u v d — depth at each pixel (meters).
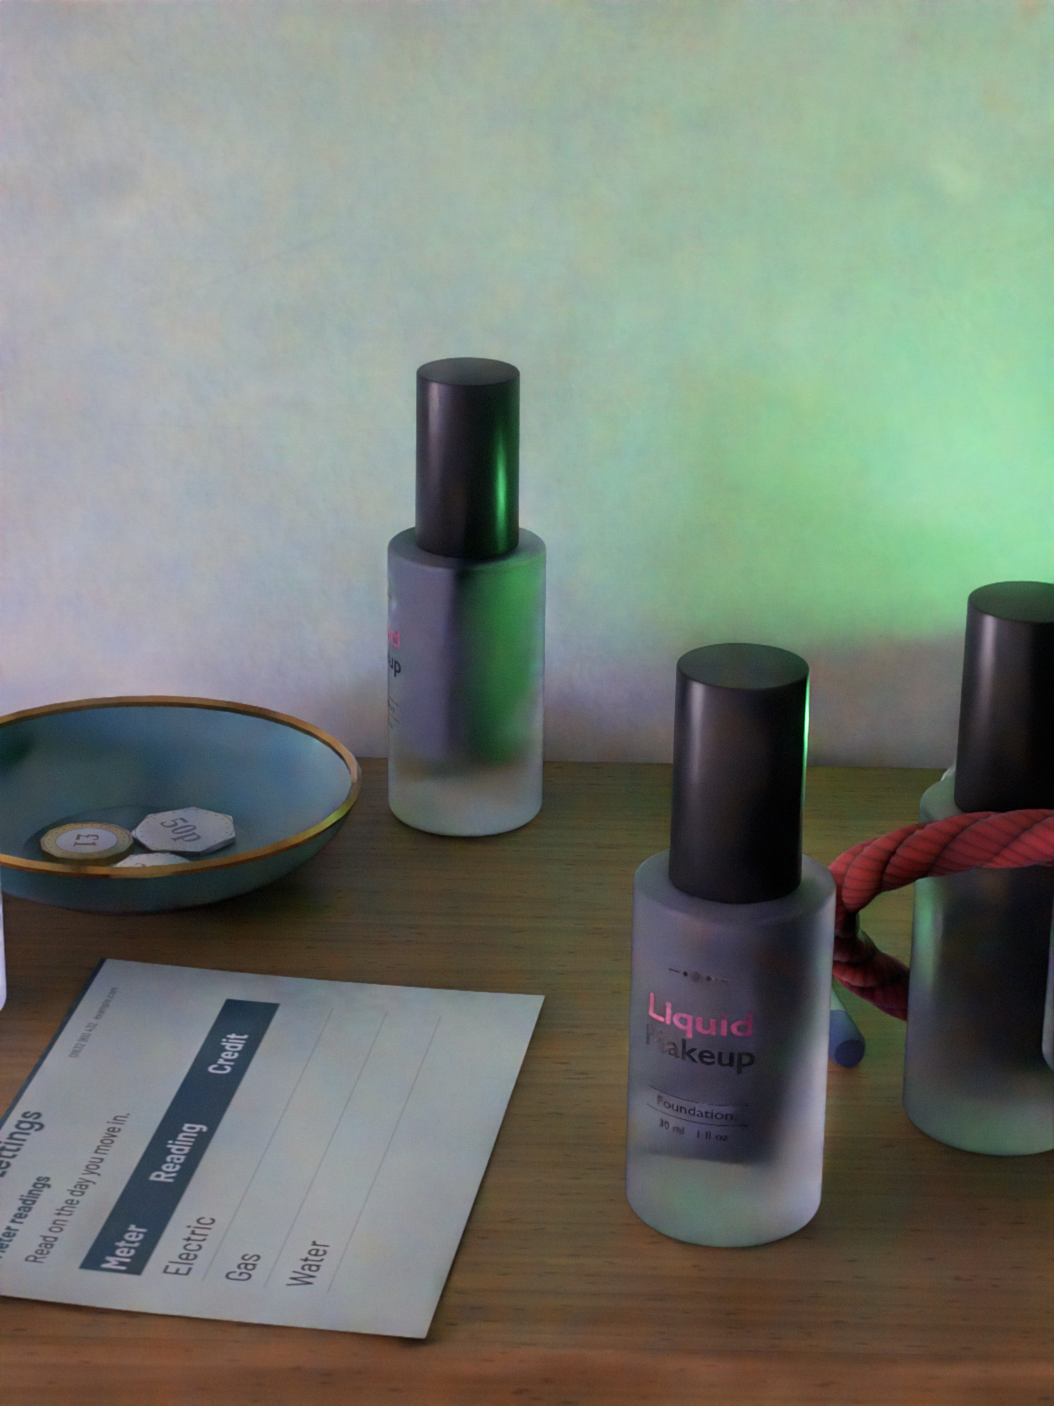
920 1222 0.694
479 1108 0.735
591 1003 0.785
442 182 0.887
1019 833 0.679
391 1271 0.672
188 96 0.881
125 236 0.894
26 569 0.928
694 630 0.931
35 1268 0.670
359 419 0.911
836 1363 0.646
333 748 0.864
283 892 0.839
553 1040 0.767
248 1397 0.649
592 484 0.917
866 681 0.936
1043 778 0.694
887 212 0.888
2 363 0.907
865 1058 0.761
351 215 0.891
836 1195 0.704
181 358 0.906
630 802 0.894
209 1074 0.749
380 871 0.851
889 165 0.884
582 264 0.895
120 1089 0.742
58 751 0.883
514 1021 0.773
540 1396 0.648
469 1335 0.652
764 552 0.923
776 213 0.889
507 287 0.897
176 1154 0.716
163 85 0.880
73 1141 0.720
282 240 0.894
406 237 0.893
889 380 0.905
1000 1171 0.714
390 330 0.902
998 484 0.915
